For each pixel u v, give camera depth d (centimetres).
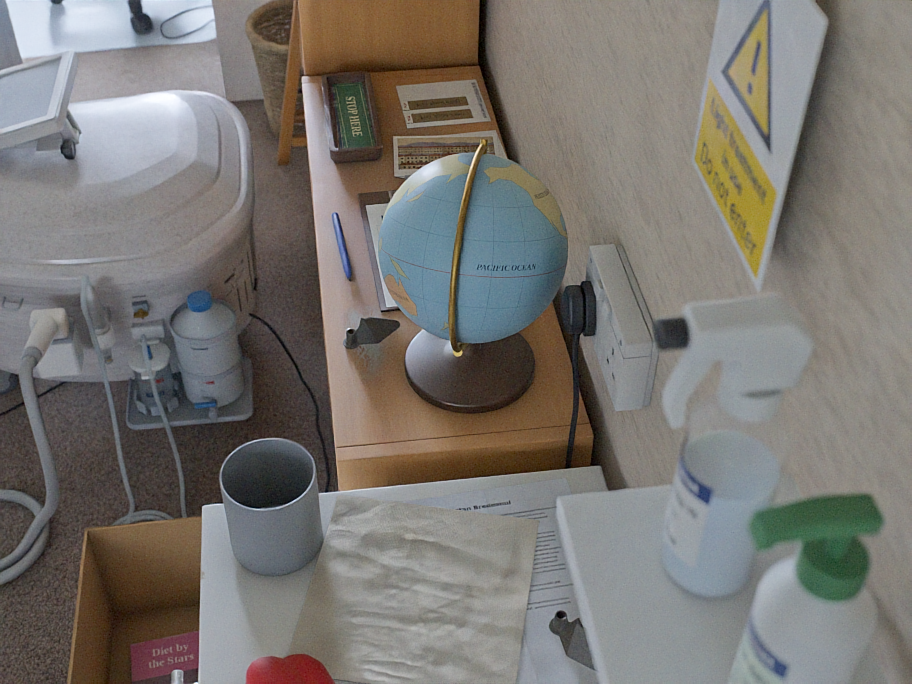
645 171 106.9
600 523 70.1
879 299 64.5
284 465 116.1
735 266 86.1
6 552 214.1
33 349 191.3
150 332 219.1
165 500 223.2
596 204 126.2
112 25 358.9
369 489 122.1
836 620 51.9
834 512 48.9
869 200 64.6
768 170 72.2
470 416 129.9
